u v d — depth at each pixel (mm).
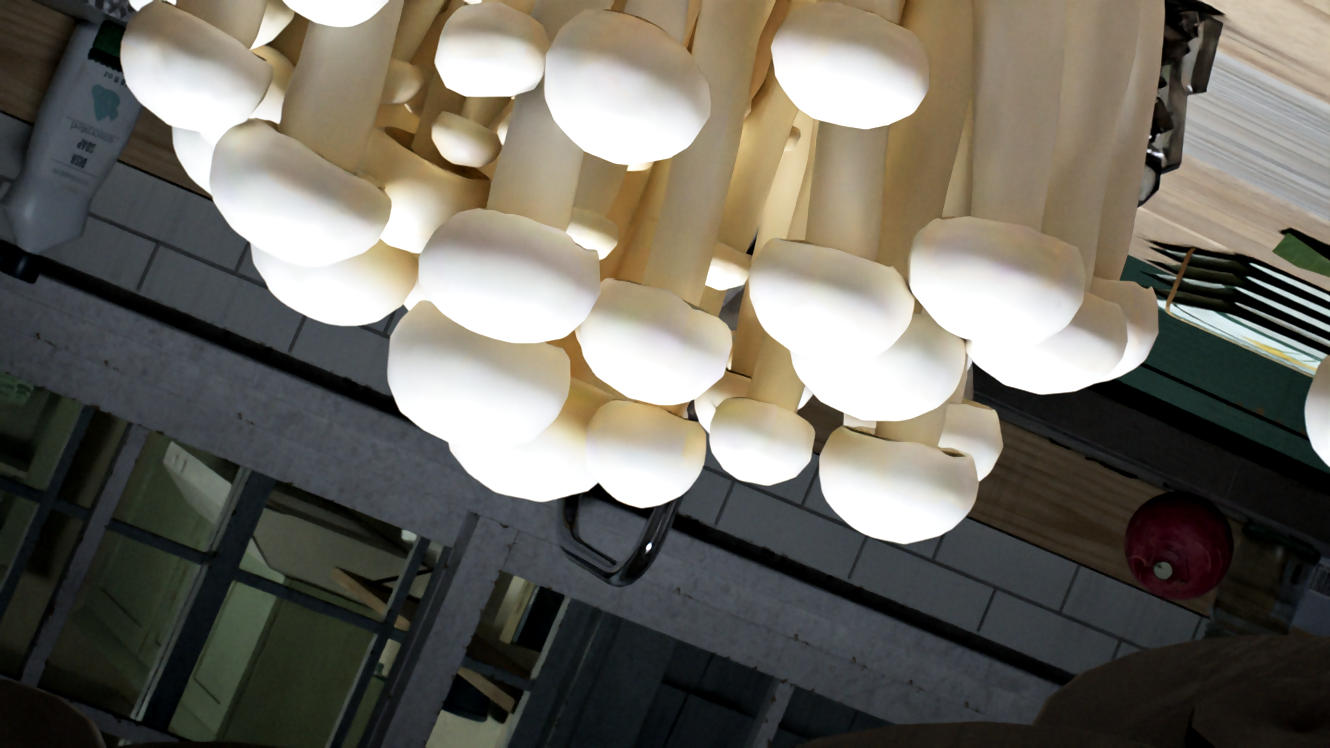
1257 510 3124
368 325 3474
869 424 369
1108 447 3068
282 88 352
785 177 370
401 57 342
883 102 314
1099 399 3062
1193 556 3368
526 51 309
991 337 319
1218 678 117
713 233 329
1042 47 325
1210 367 3131
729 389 367
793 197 370
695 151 329
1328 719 113
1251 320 920
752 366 369
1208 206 825
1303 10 504
